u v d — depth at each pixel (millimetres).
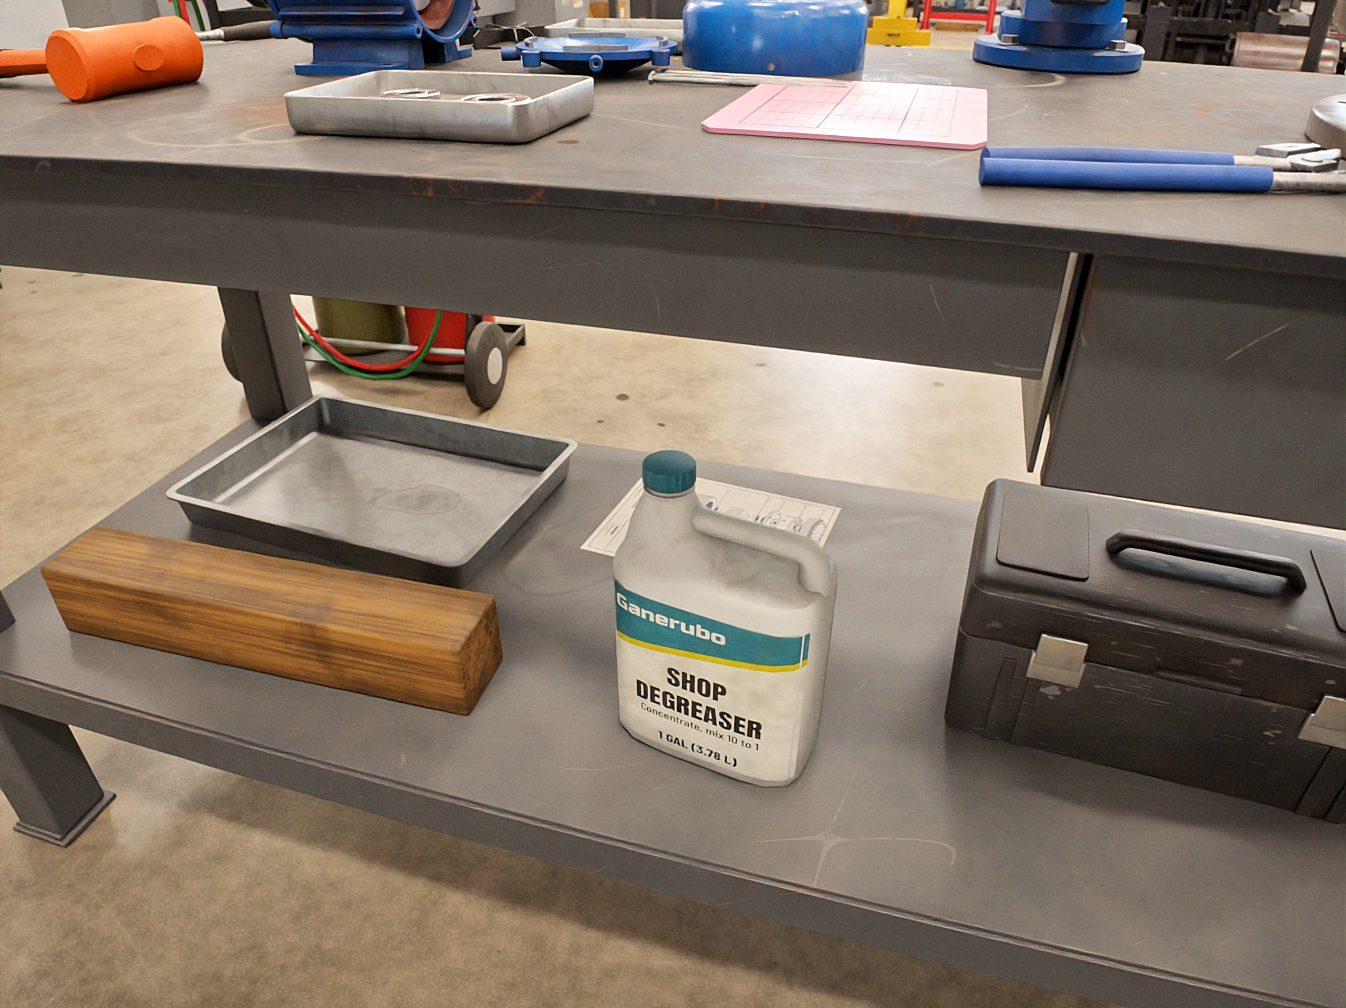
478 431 1311
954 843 772
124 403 2183
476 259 519
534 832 801
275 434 1311
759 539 731
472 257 519
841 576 1090
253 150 529
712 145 531
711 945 1020
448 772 837
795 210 424
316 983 977
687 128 577
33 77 854
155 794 1192
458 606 900
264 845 1128
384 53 817
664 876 780
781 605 713
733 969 996
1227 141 568
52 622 1012
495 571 1097
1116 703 795
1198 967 673
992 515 876
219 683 932
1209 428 446
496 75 627
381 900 1065
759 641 728
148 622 948
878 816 796
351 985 976
